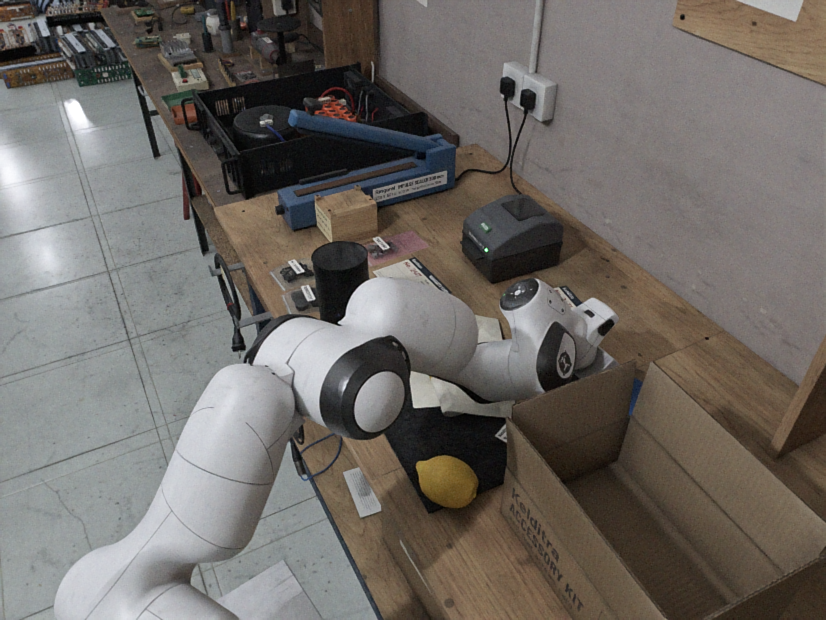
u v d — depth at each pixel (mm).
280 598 1113
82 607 713
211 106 2208
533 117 1760
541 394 945
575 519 818
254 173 1907
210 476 685
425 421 1192
